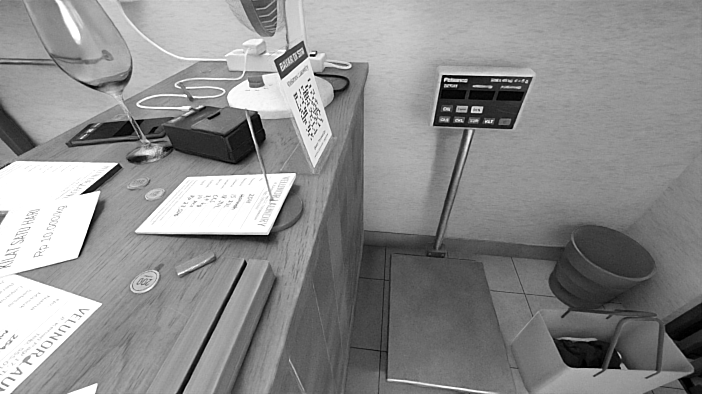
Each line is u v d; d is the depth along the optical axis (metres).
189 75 0.759
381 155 1.047
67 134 0.510
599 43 0.734
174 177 0.404
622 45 0.731
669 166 0.934
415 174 1.085
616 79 0.784
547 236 1.215
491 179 1.056
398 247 1.379
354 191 0.809
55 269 0.286
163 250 0.302
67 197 0.359
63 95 1.046
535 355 0.868
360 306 1.150
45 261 0.291
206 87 0.680
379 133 0.987
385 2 0.733
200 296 0.260
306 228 0.323
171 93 0.658
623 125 0.865
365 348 1.027
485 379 0.868
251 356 0.220
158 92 0.665
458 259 1.213
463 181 1.078
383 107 0.922
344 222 0.641
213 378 0.185
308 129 0.385
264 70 0.772
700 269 0.868
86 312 0.250
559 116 0.871
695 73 0.751
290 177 0.361
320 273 0.416
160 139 0.490
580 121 0.873
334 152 0.448
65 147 0.475
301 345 0.336
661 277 0.986
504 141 0.948
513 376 0.951
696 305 0.901
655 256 1.013
